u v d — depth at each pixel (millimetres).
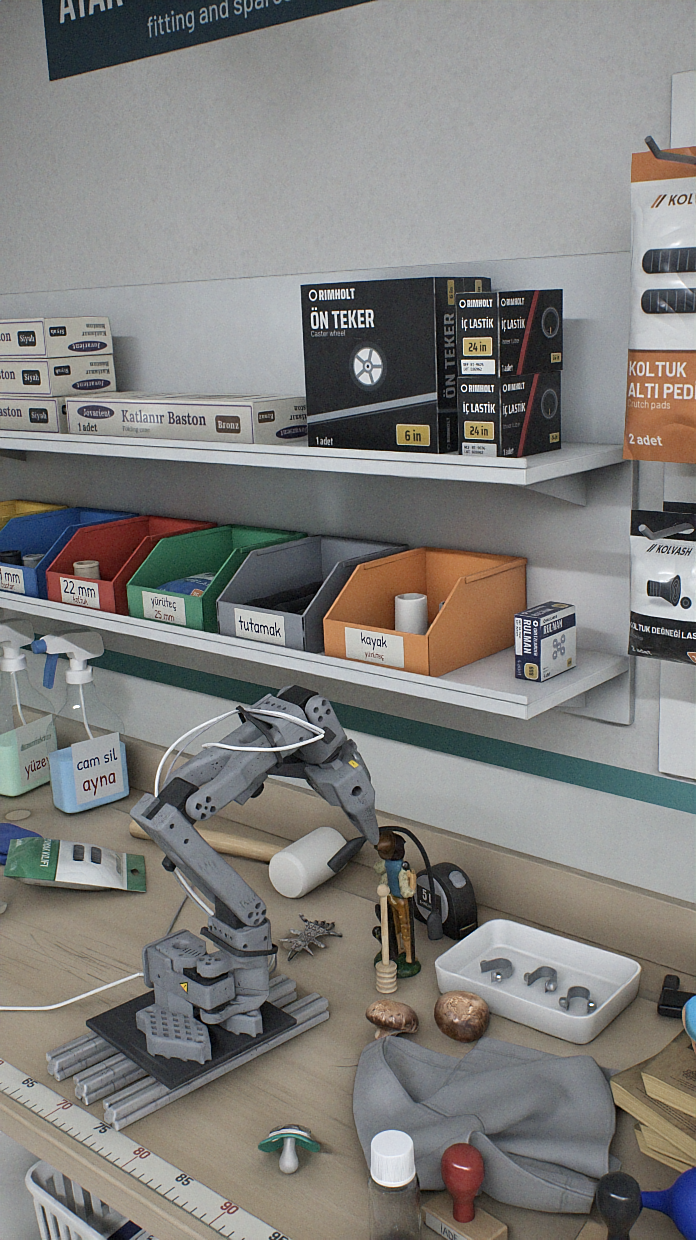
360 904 1370
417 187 1236
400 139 1237
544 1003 1157
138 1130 1006
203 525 1489
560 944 1221
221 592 1323
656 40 1047
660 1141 925
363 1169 949
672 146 1042
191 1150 979
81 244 1592
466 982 1154
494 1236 855
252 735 1067
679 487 1103
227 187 1404
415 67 1208
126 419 1359
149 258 1514
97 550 1527
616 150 1090
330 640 1191
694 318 942
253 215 1387
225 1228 892
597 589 1180
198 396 1345
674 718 1155
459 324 1046
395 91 1229
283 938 1303
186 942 1105
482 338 1033
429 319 1087
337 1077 1064
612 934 1248
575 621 1134
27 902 1409
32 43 1573
